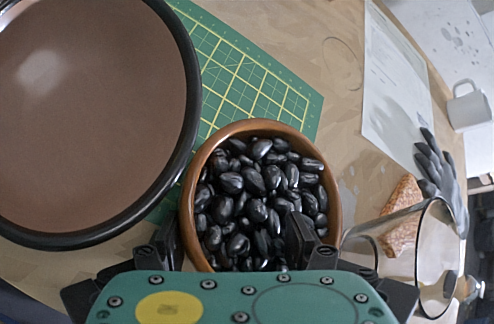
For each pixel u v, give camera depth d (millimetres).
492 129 714
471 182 1364
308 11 329
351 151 318
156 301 78
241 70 243
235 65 240
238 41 247
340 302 86
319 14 343
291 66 287
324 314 79
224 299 83
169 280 92
